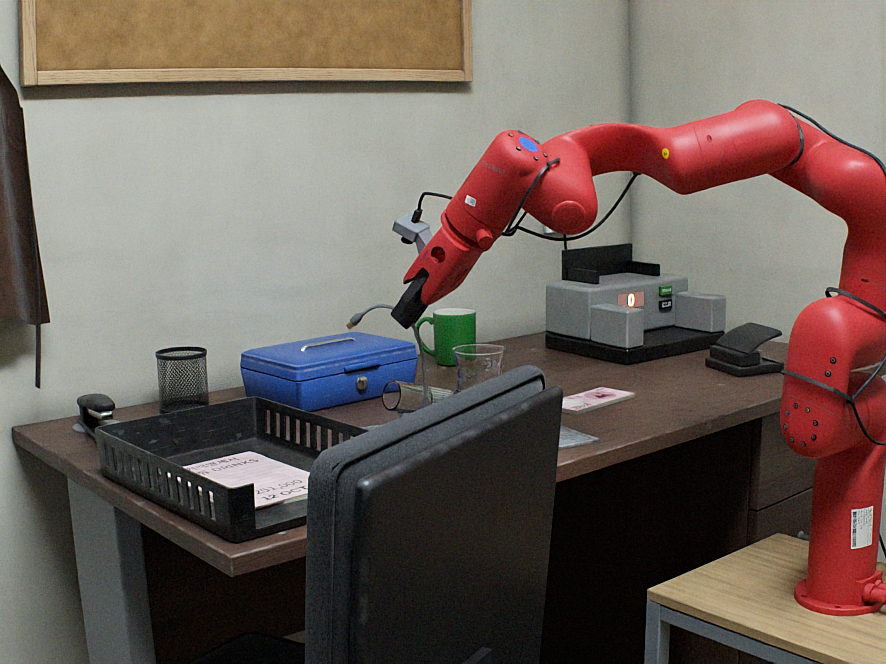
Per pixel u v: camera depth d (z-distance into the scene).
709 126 1.345
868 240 1.335
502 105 2.286
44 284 1.658
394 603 1.010
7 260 1.599
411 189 2.160
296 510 1.303
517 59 2.298
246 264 1.946
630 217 2.575
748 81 2.281
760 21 2.237
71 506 1.641
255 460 1.483
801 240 2.233
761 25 2.236
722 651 1.923
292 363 1.755
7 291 1.606
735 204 2.348
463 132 2.227
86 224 1.747
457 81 2.175
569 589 2.206
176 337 1.874
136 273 1.813
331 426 1.472
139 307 1.823
